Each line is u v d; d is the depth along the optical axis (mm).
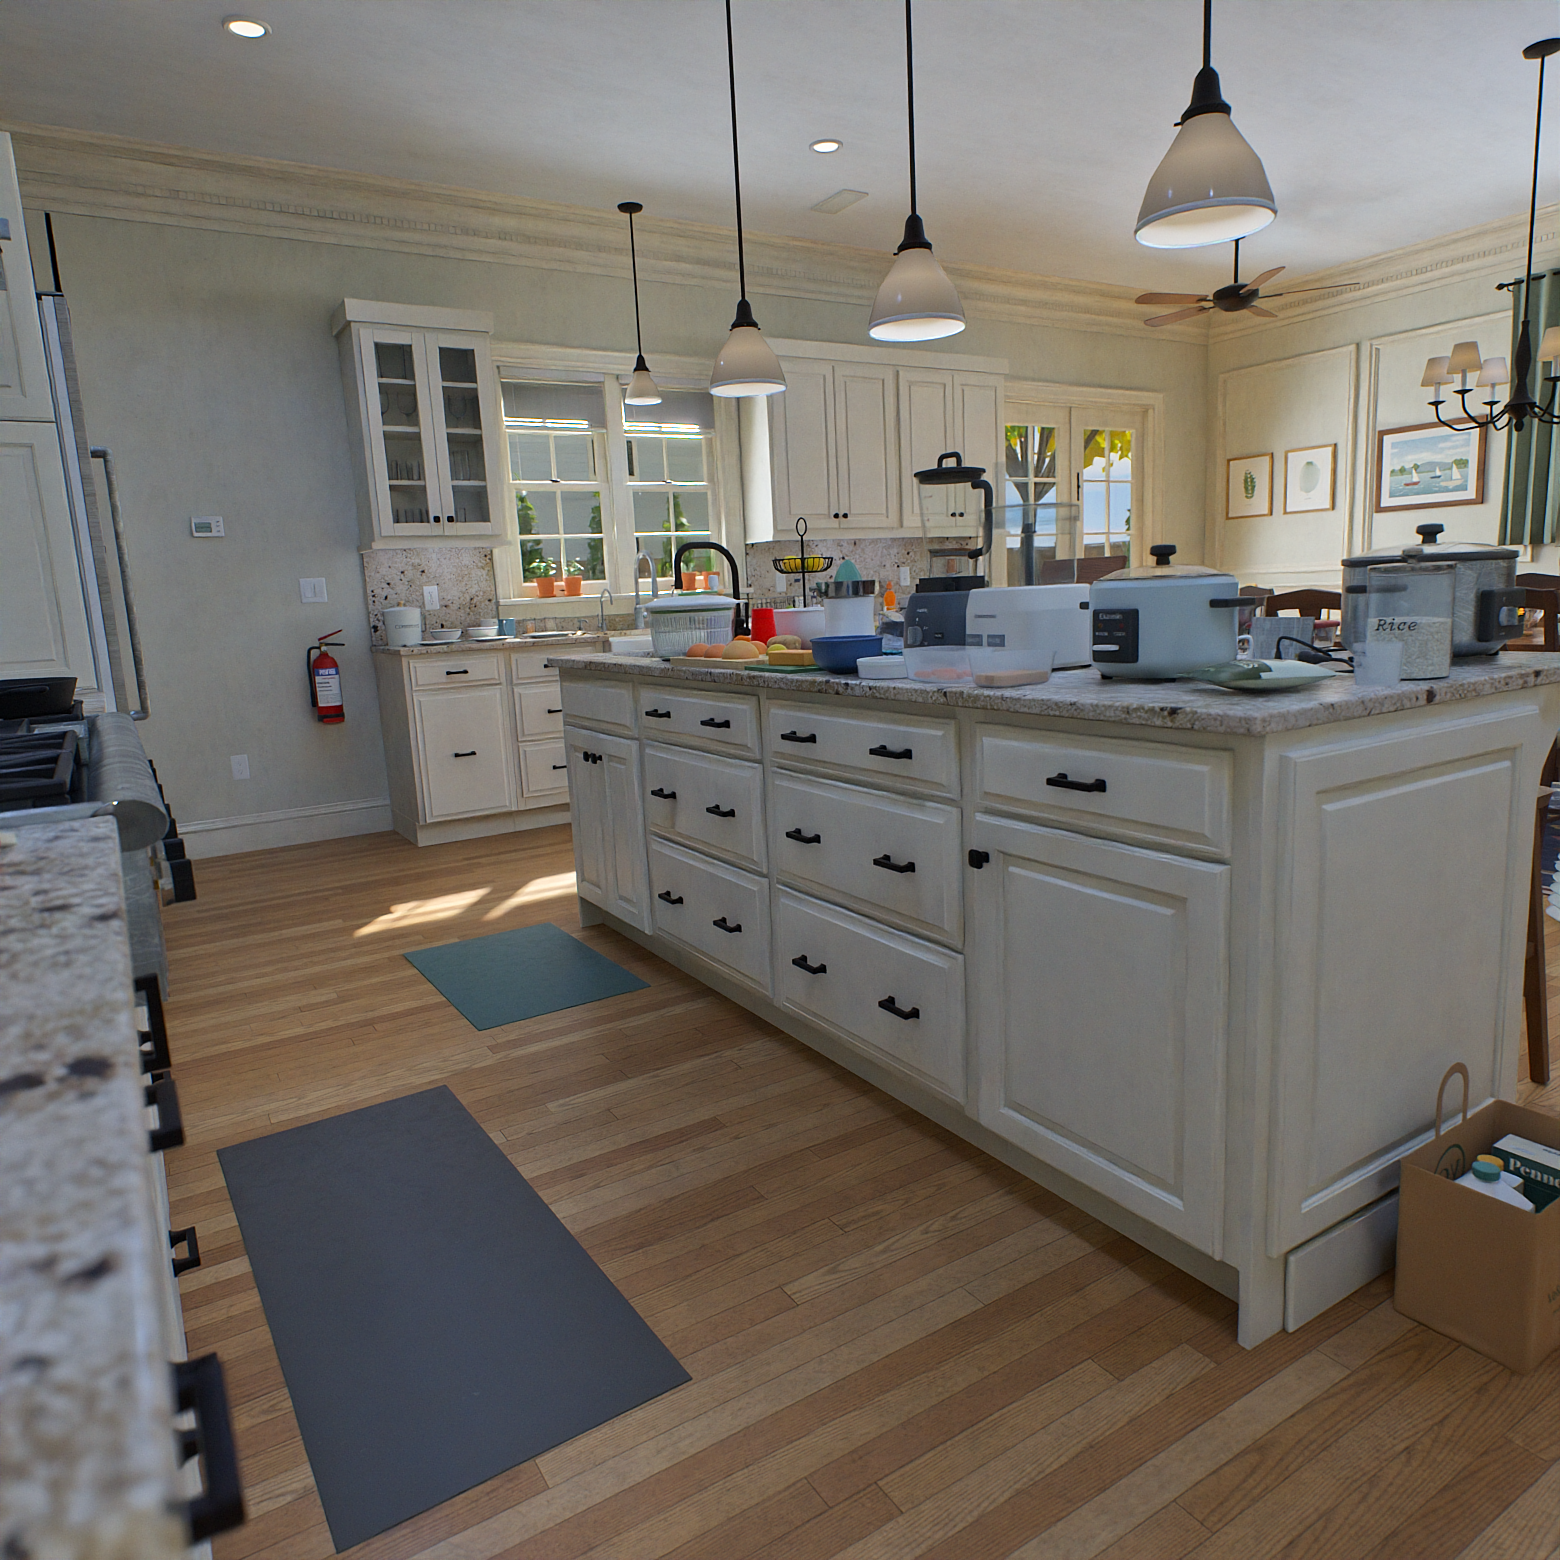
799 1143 2196
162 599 4851
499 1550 1289
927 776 1973
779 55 3945
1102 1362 1547
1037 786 1739
